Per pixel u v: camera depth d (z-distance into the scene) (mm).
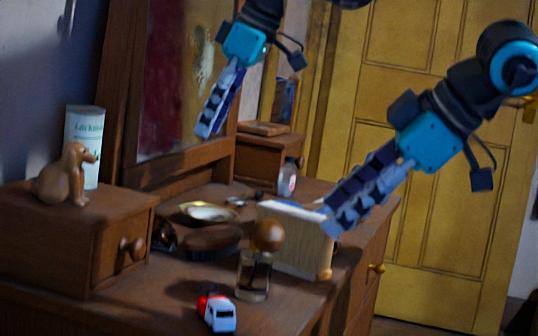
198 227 1389
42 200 1007
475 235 3071
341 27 3117
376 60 3105
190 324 958
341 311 1407
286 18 9223
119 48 1183
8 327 1009
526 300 3191
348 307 1487
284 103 8898
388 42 3084
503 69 754
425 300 3143
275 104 8319
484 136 3009
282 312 1045
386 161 886
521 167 2981
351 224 843
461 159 3055
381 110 3110
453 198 3080
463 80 777
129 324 936
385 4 3071
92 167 1108
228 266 1202
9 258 1001
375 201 826
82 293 973
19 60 1112
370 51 3108
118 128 1200
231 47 1139
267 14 1138
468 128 796
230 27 1161
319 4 3178
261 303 1067
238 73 1215
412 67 3069
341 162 3177
